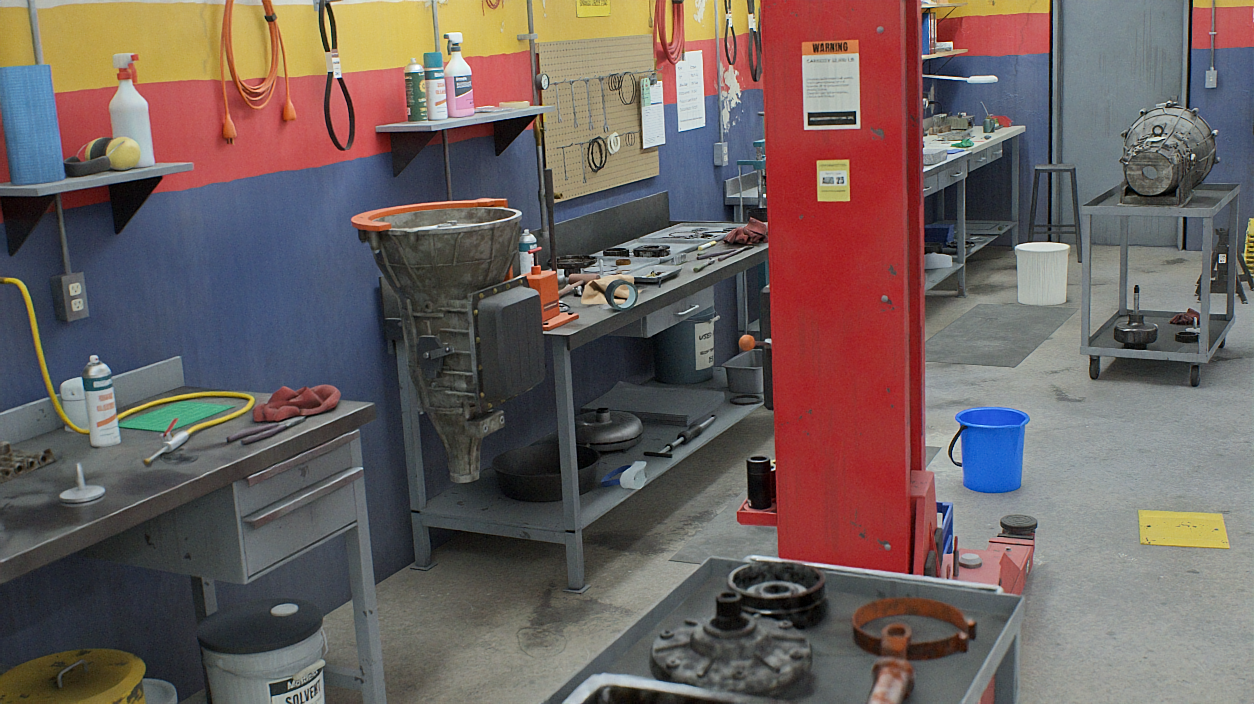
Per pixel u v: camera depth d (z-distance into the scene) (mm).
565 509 4623
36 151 3299
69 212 3593
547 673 4099
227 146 4084
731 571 2541
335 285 4552
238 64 4105
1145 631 4145
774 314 3495
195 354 4016
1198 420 6151
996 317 8334
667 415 5752
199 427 3402
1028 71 10399
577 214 5926
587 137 5921
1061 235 10694
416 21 4859
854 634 2250
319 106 4434
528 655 4223
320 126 4444
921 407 3770
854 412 3489
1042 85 10377
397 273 4010
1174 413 6274
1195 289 8849
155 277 3866
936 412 6496
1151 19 10078
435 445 5098
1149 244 10423
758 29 7501
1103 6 10203
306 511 3423
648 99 6285
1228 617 4203
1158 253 10136
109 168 3558
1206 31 9802
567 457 4575
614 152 6112
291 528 3377
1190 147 6862
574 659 4180
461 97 4875
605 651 2206
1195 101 9934
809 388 3510
